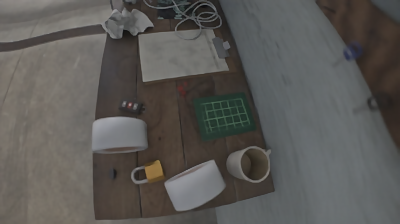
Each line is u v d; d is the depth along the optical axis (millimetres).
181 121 424
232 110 456
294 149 333
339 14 178
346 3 162
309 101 285
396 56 122
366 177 167
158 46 504
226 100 465
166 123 415
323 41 234
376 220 152
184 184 260
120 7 562
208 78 488
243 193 375
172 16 574
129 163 363
